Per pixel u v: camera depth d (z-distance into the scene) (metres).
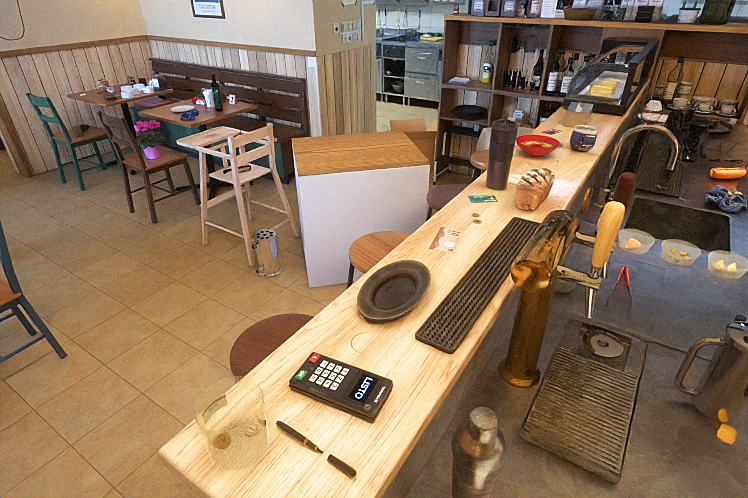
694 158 2.332
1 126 4.273
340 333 0.905
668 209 1.899
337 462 0.656
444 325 0.917
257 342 1.383
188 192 4.147
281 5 3.872
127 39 4.892
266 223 3.617
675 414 0.992
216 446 0.687
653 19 3.020
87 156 4.482
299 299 2.769
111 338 2.487
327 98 4.188
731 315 1.264
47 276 3.008
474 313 0.937
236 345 1.375
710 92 3.100
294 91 4.152
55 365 2.319
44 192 4.178
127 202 3.977
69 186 4.292
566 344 1.140
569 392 1.009
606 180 1.810
